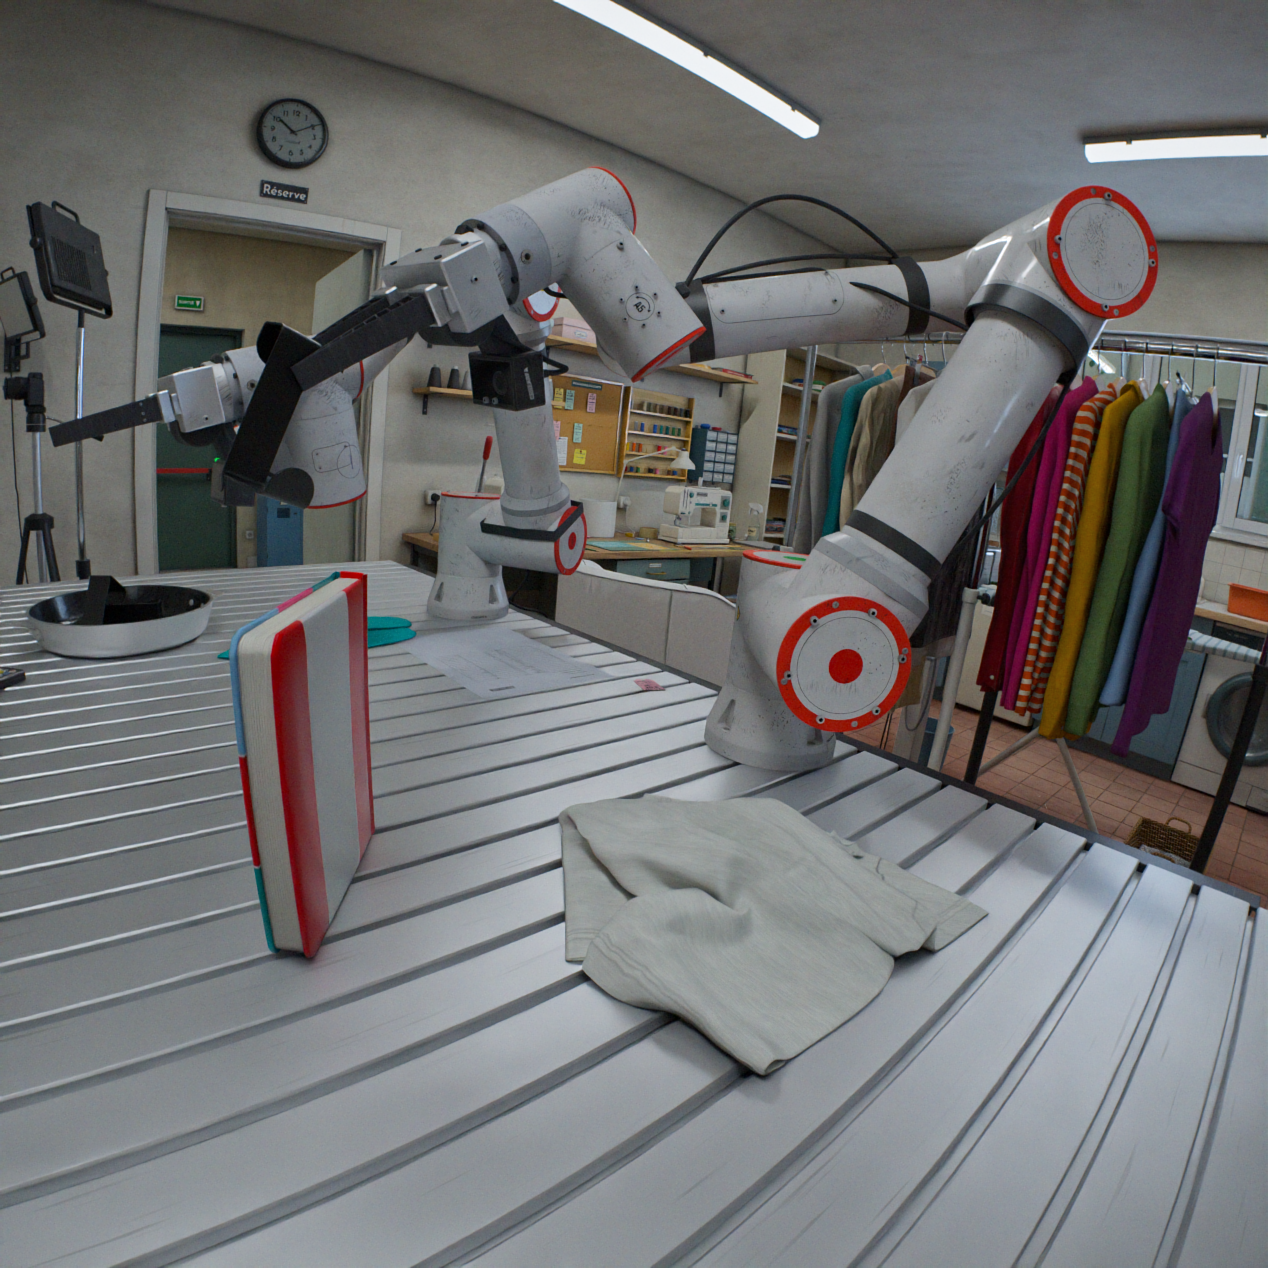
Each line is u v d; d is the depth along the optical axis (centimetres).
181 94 200.2
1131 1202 25.7
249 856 47.3
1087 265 49.7
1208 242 302.6
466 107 275.5
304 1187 24.3
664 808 58.9
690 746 78.6
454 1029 35.4
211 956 36.7
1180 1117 30.4
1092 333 52.6
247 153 224.9
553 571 117.8
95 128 185.2
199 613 92.0
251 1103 27.8
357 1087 30.2
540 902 47.8
